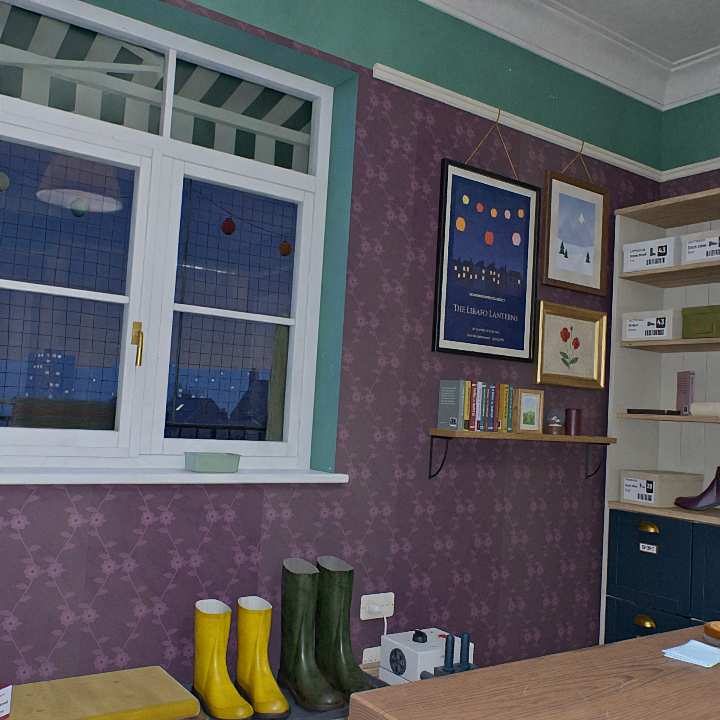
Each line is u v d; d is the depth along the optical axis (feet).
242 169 8.377
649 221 11.291
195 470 7.528
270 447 8.537
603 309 11.059
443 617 9.220
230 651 7.627
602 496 10.965
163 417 7.837
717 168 11.121
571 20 10.213
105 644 6.928
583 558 10.703
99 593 6.907
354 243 8.582
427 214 9.200
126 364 7.594
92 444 7.393
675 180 11.694
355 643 8.485
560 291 10.536
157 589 7.214
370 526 8.632
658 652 3.209
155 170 7.775
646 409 10.557
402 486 8.903
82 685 6.196
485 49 9.814
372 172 8.744
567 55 10.597
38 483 6.532
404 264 8.984
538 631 10.158
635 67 11.276
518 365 10.038
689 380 10.687
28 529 6.576
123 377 7.583
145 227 7.731
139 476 7.026
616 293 10.950
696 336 9.931
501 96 9.962
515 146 10.087
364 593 8.567
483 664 9.580
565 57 10.580
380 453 8.731
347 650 7.636
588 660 3.045
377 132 8.796
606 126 11.189
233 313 8.336
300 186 8.794
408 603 8.920
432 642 7.810
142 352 7.662
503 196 9.888
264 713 6.675
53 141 7.240
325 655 7.713
